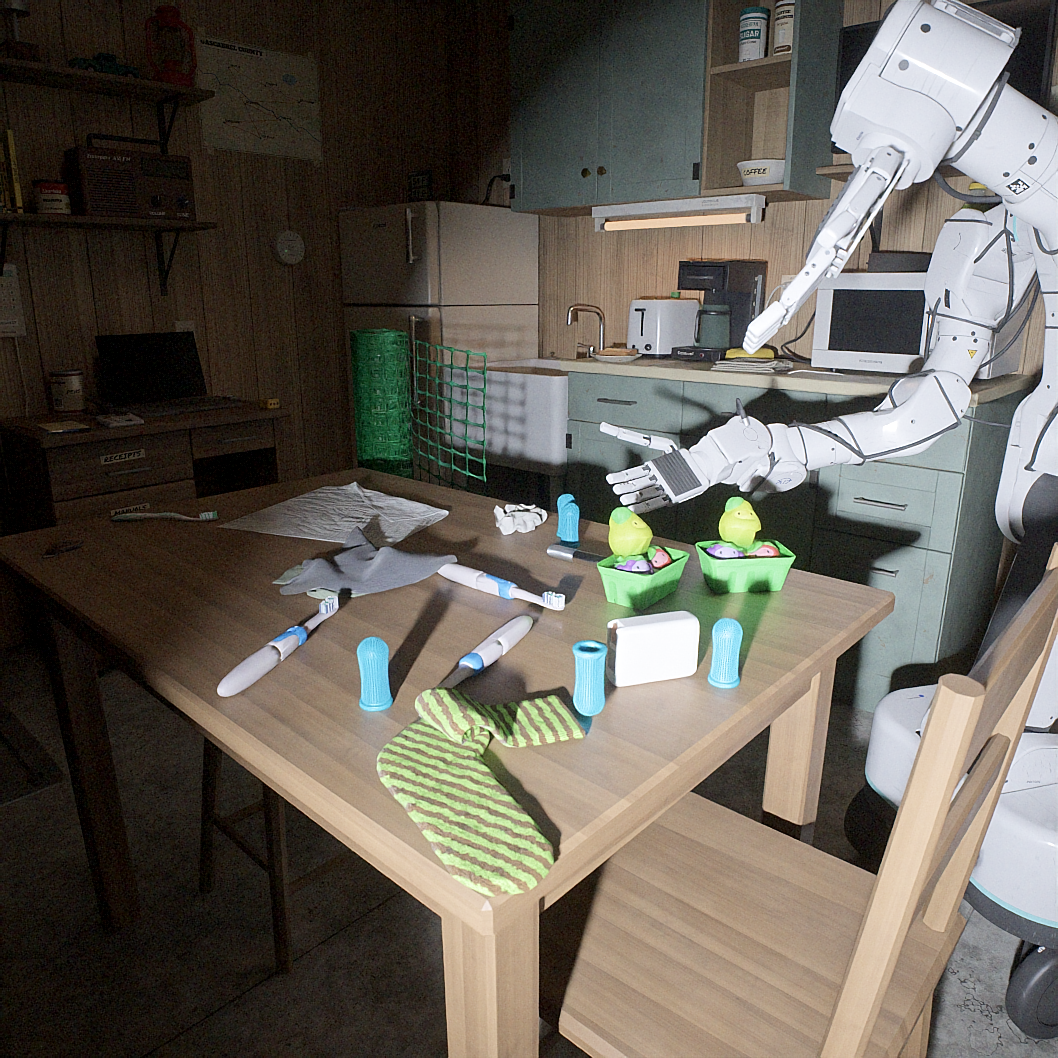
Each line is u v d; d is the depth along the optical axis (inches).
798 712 41.05
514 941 24.27
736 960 32.21
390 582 40.49
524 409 107.76
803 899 35.52
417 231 113.11
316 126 120.52
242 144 112.61
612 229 109.79
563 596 37.48
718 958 32.33
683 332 105.13
